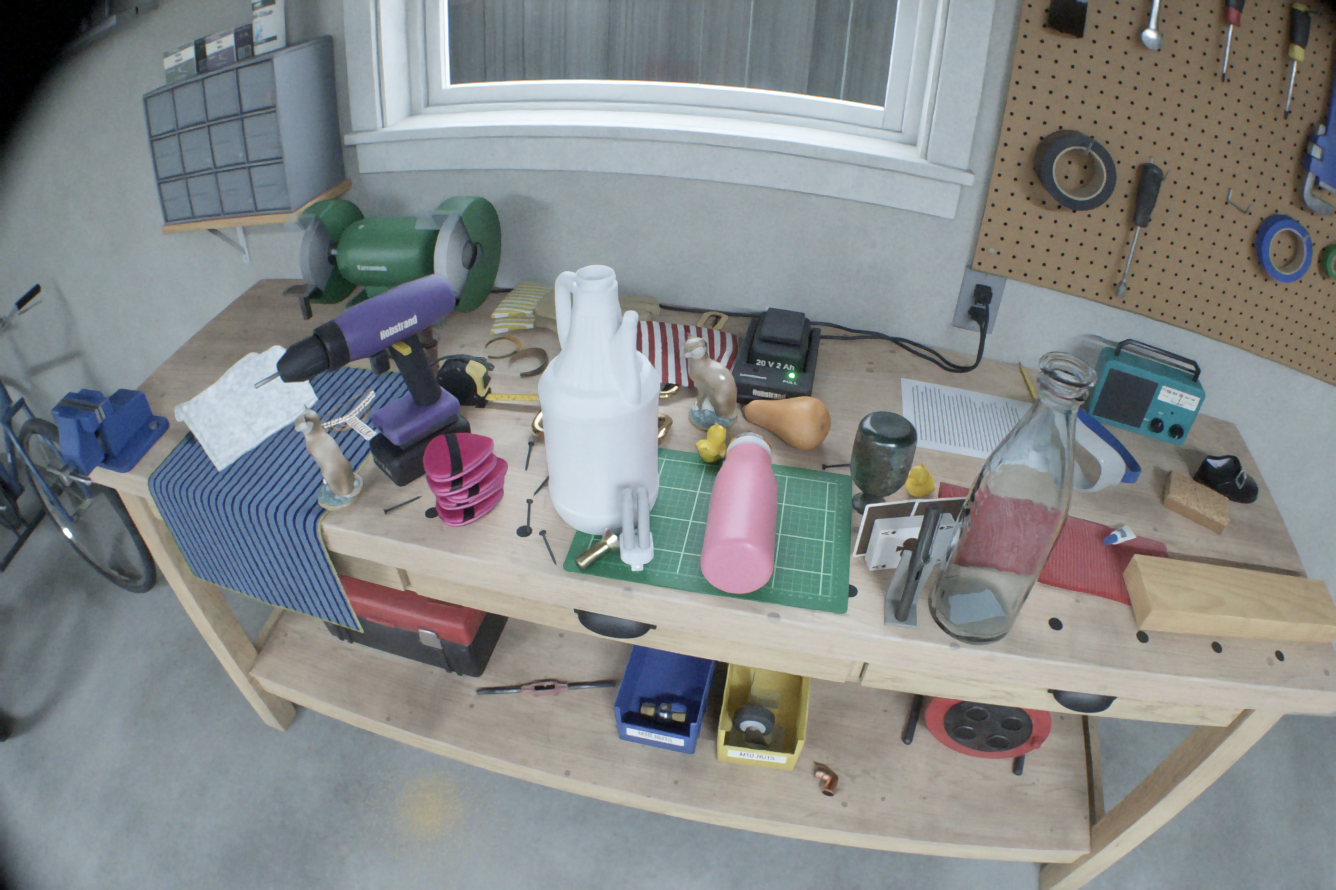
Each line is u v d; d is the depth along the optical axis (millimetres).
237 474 852
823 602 759
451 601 942
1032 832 1208
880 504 746
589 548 775
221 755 1426
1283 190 779
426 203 1149
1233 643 732
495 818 1432
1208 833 1397
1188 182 837
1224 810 1440
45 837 1098
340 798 1410
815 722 1389
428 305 753
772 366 1017
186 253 1286
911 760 1330
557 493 784
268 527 820
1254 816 1413
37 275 1391
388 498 837
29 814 1124
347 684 1364
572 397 687
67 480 758
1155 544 849
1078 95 805
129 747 1374
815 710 1409
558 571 773
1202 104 744
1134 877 1337
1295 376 1004
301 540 819
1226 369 1046
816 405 906
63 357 1620
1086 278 999
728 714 1390
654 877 1367
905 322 1155
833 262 1110
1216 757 870
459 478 772
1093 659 716
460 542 793
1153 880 1324
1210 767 891
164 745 1407
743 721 1291
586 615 869
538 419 934
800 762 1323
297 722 1534
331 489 800
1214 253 898
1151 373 962
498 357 1061
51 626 1586
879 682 880
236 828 1298
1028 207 948
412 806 1426
